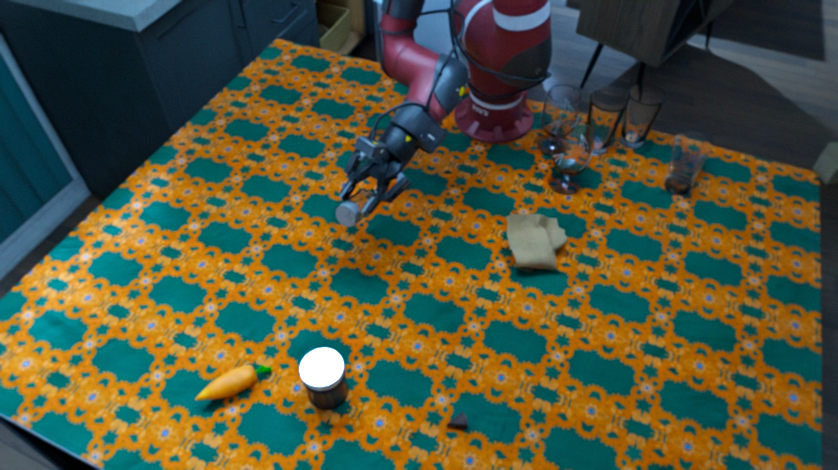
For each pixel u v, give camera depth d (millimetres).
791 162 2544
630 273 1265
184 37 1835
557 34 3223
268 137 1567
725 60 3056
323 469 1001
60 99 2041
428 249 1313
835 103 2817
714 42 3168
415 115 1138
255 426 1051
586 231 1343
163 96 1823
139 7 1623
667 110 2784
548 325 1183
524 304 1216
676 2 2275
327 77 1742
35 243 2263
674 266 1276
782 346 1145
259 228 1358
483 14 1244
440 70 1131
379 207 1398
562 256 1297
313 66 1780
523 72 1202
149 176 1474
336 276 1267
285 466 1005
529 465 1002
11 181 2099
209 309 1215
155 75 1766
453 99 1155
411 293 1237
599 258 1292
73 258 1305
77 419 1060
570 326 1181
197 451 1022
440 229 1351
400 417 1061
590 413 1062
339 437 1038
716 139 2646
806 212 1376
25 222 2204
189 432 1045
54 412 1069
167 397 1088
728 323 1181
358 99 1671
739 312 1198
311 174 1473
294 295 1236
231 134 1577
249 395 1090
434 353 1145
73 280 1265
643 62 2608
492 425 1049
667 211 1382
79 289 1250
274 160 1508
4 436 1776
